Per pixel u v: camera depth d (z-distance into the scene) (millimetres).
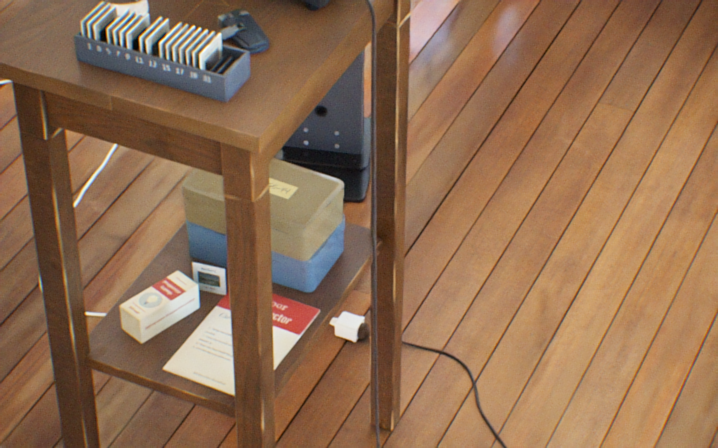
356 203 3516
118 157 3623
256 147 2099
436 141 3674
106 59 2182
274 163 2702
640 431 3048
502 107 3768
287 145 3631
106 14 2184
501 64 3891
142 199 3520
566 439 3031
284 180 2671
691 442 3029
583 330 3240
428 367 3162
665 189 3559
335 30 2261
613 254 3404
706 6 4076
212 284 2665
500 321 3256
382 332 2902
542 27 4004
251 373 2397
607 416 3074
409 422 3058
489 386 3127
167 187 3550
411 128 3708
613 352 3196
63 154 2347
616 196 3540
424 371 3155
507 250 3410
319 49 2228
